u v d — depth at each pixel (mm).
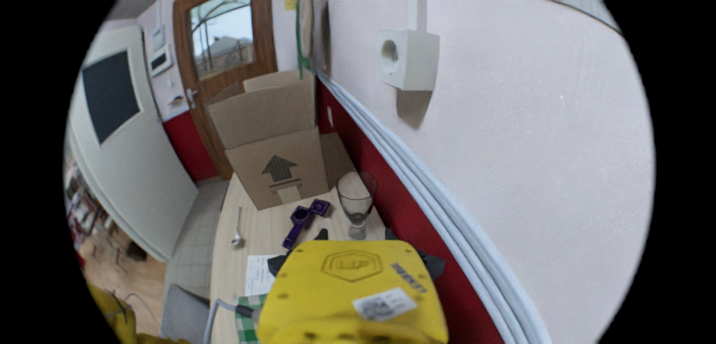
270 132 283
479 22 77
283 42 1037
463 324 147
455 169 160
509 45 65
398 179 297
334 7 402
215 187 1490
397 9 159
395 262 100
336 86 575
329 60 651
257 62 1033
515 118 84
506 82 81
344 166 520
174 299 224
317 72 1111
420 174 207
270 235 331
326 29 583
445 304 194
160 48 477
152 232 610
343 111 596
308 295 66
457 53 113
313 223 363
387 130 283
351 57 380
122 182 366
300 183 383
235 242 299
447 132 160
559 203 56
